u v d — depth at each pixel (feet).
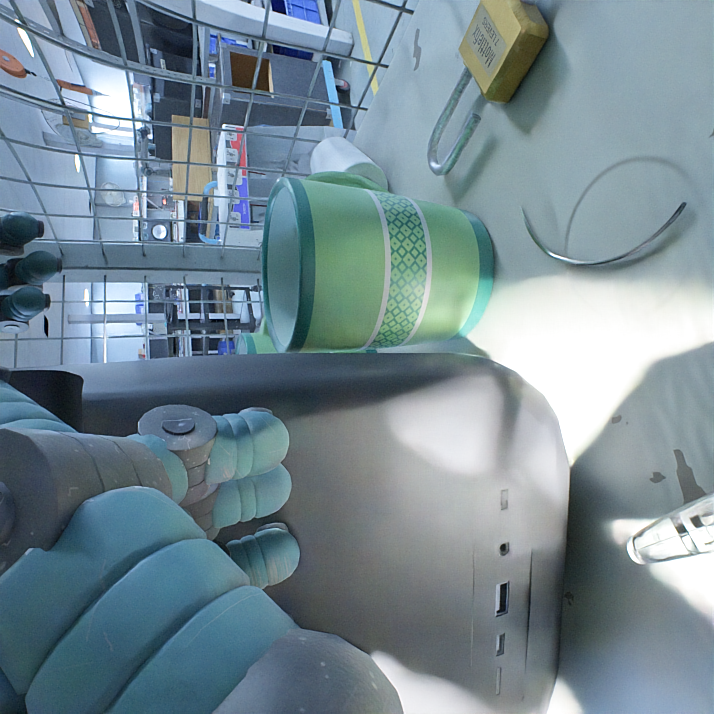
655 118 0.539
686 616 0.535
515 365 0.794
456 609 0.557
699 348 0.508
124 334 26.441
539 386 0.745
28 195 14.537
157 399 0.411
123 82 27.057
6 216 0.695
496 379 0.557
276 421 0.324
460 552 0.553
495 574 0.577
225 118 8.029
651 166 0.546
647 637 0.581
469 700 0.578
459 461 0.543
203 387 0.426
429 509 0.531
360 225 0.708
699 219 0.499
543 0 0.690
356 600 0.502
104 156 1.416
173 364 0.484
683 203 0.504
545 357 0.730
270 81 8.385
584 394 0.664
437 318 0.812
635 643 0.597
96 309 26.256
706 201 0.492
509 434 0.570
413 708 0.544
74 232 21.550
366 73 8.283
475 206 0.872
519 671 0.609
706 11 0.509
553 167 0.691
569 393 0.690
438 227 0.778
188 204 28.563
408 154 1.094
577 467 0.682
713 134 0.488
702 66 0.502
